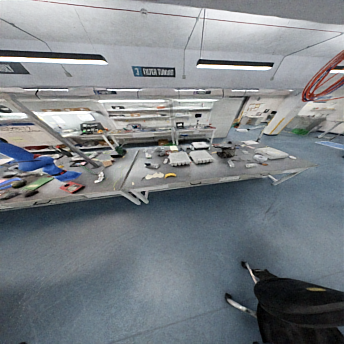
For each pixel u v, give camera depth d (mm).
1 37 1612
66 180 1060
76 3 1096
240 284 832
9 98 627
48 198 861
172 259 972
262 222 1261
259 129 5708
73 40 1714
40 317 714
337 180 1916
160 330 667
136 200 1370
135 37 1662
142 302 762
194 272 895
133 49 1944
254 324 681
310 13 505
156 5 1132
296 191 1693
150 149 1768
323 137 4241
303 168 1332
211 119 3606
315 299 373
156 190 1595
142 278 868
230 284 832
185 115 3100
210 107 3198
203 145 1668
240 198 1584
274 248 1034
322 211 1377
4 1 1063
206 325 680
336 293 395
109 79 2240
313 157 2727
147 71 2226
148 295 790
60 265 946
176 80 2441
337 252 1000
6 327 683
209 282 843
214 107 3261
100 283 847
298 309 370
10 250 1050
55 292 809
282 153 1398
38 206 1507
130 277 874
